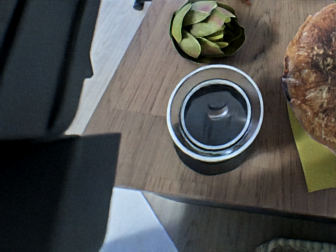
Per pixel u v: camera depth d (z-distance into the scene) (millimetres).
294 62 280
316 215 294
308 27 301
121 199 837
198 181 295
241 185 299
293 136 342
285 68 289
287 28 456
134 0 1317
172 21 362
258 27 447
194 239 814
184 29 334
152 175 291
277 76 394
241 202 289
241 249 818
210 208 869
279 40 437
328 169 323
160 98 345
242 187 298
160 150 308
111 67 1115
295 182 310
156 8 437
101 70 1100
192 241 811
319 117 252
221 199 288
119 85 347
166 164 300
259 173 309
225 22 331
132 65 367
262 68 398
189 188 289
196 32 325
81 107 998
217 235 829
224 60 396
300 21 471
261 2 485
